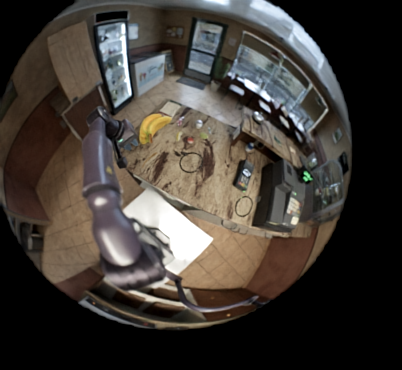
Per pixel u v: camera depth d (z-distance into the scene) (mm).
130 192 1329
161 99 2315
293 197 347
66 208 1015
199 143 676
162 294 462
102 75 1149
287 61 1022
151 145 636
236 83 2543
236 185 530
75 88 722
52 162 1302
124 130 297
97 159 126
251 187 559
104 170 123
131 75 1666
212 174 583
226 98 2709
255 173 609
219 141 702
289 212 319
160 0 638
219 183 560
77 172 1332
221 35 1588
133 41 1612
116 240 74
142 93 2265
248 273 694
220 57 2153
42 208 754
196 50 2297
